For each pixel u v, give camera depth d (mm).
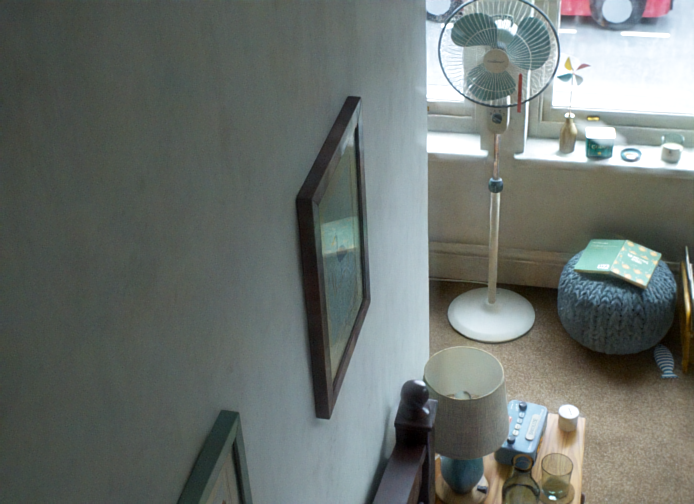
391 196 2051
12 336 705
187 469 1061
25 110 695
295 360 1443
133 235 881
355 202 1655
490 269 4048
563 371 3904
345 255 1630
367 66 1726
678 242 4090
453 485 2562
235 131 1111
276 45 1226
